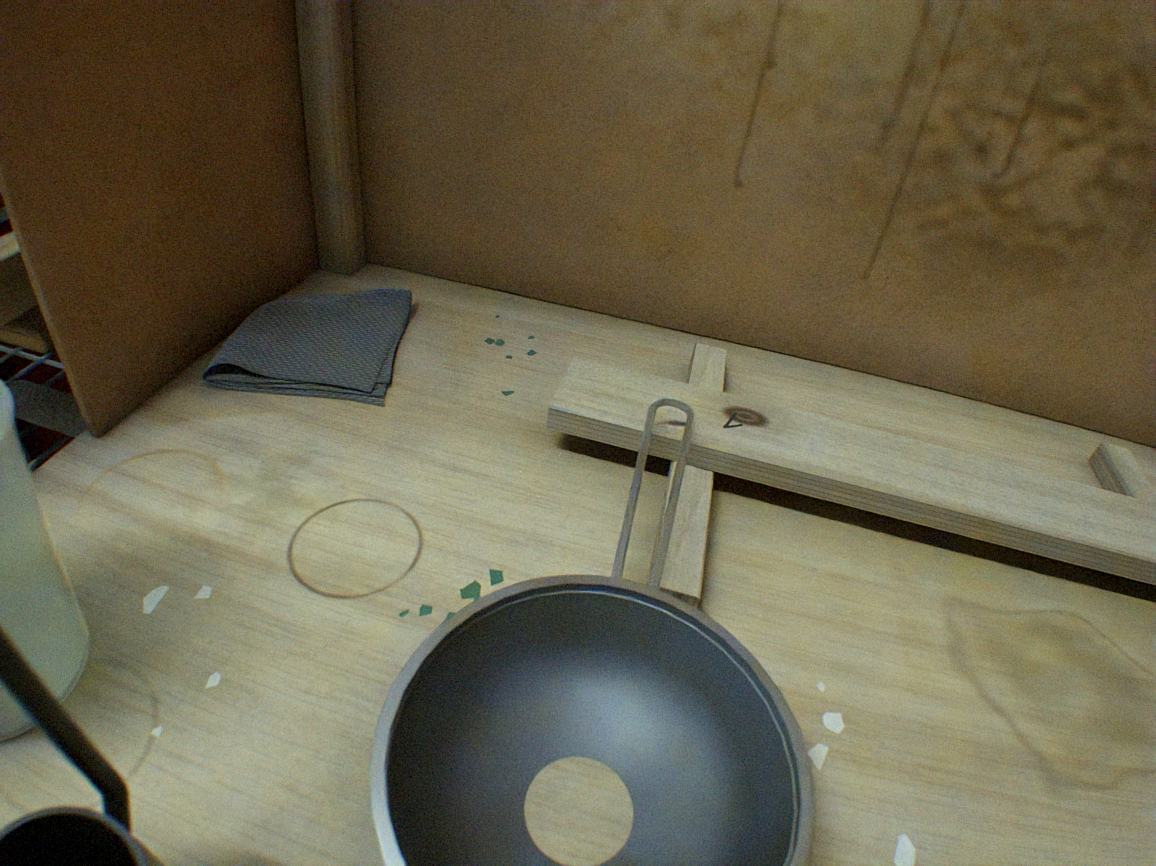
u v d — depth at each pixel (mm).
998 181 410
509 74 450
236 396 406
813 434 380
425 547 329
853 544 365
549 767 249
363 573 312
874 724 277
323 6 420
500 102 464
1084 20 339
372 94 481
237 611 286
